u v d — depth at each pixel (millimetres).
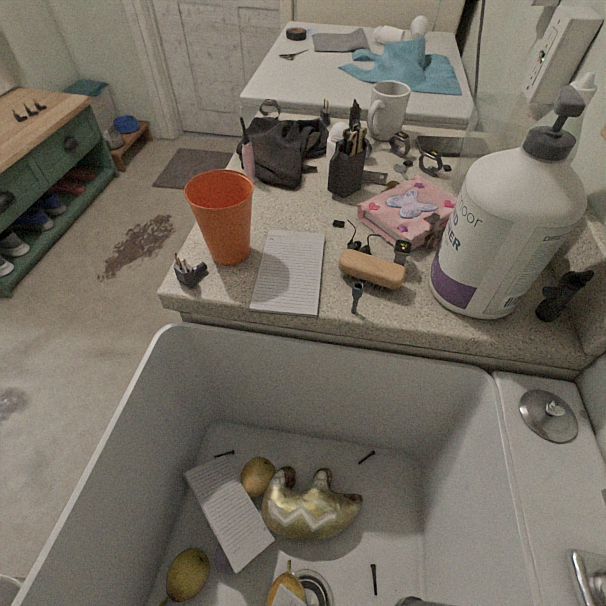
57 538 381
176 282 538
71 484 1194
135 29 2143
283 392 645
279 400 668
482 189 397
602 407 461
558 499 412
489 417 492
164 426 581
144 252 1886
